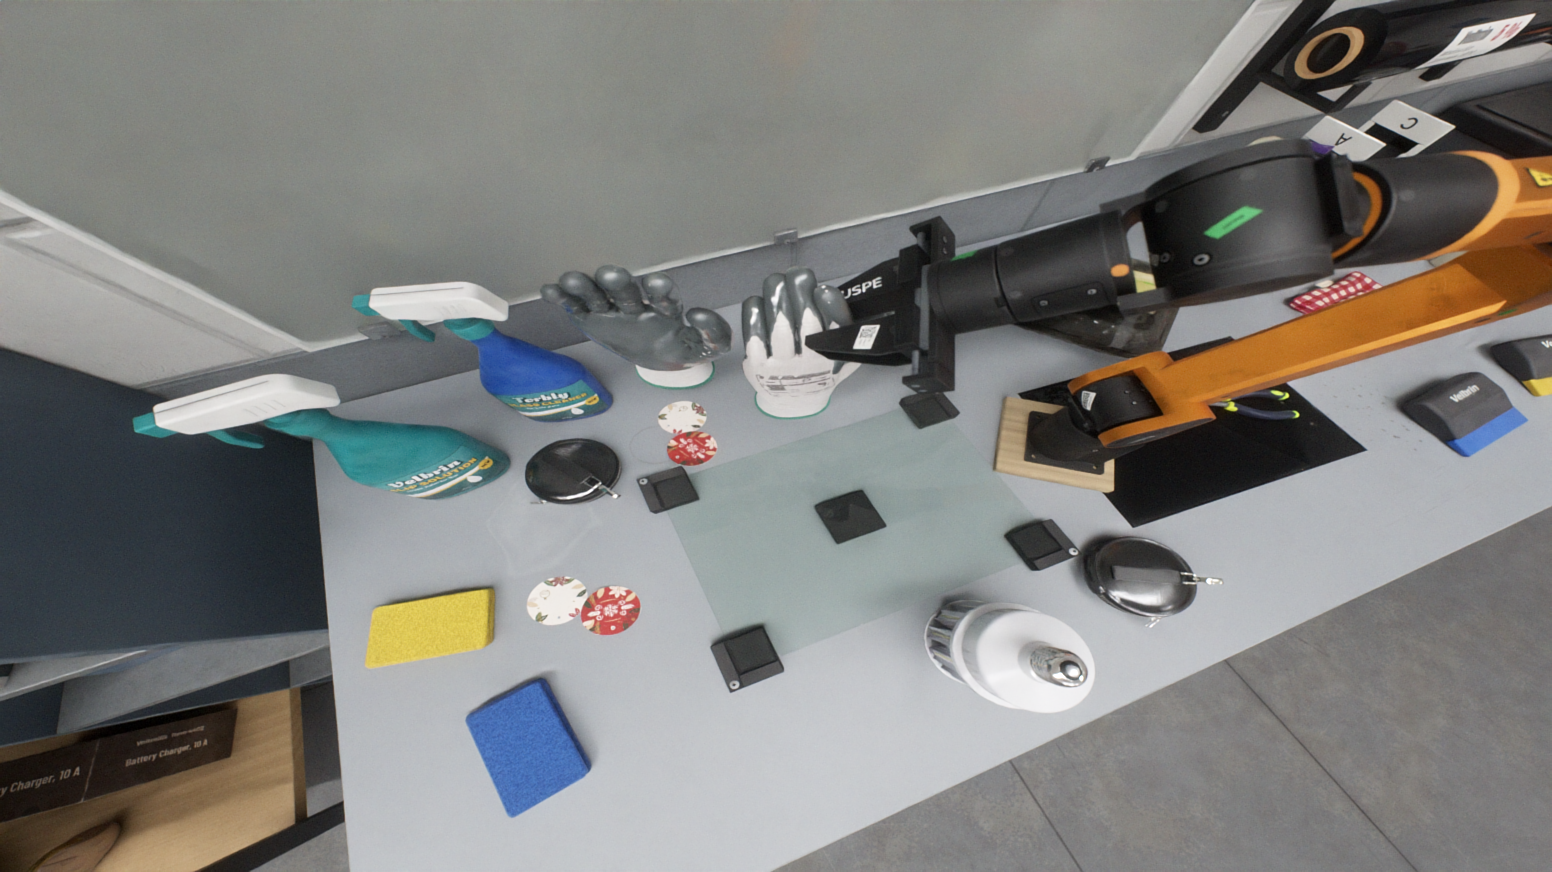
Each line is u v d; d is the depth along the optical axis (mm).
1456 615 1316
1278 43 584
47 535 382
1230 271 198
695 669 477
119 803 882
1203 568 530
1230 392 405
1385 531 552
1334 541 546
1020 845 1070
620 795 428
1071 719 459
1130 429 444
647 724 454
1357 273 728
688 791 429
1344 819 1096
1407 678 1239
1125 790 1120
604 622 497
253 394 334
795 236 607
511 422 615
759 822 419
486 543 538
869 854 1060
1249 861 1059
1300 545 544
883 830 1081
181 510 481
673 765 439
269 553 542
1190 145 746
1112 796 1114
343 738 447
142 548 435
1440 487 580
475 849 409
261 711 955
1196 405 420
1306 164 189
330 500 562
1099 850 1067
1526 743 1171
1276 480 583
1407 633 1293
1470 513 564
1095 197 793
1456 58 588
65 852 794
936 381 267
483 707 449
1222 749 1161
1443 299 321
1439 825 1092
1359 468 592
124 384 496
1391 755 1157
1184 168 203
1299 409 633
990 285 253
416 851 408
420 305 382
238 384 338
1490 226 203
